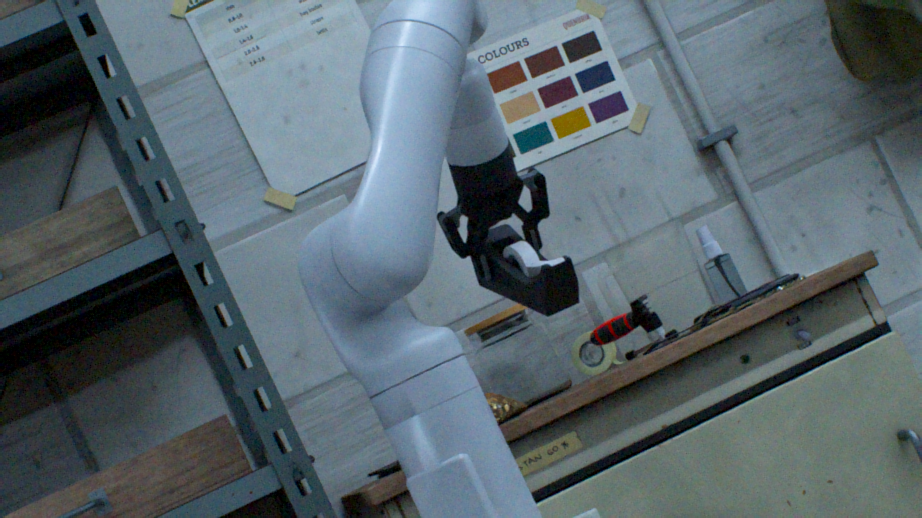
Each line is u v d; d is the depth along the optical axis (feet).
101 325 8.752
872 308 7.704
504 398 7.722
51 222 7.534
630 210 9.129
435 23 6.251
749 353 7.626
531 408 8.113
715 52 9.260
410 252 5.881
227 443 7.499
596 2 9.218
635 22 9.230
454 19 6.303
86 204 7.557
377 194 5.900
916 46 9.055
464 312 8.983
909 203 9.292
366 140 9.007
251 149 8.953
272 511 8.780
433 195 6.034
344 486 8.829
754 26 9.297
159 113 8.922
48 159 8.837
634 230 9.120
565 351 9.021
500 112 9.096
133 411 8.757
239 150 8.946
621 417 7.539
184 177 8.903
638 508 7.446
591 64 9.173
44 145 8.842
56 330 8.726
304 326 8.891
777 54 9.296
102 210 7.562
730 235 9.170
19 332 7.942
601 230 9.102
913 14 9.052
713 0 9.288
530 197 9.078
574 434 7.508
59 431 8.712
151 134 7.452
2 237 7.506
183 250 7.418
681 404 7.572
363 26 9.065
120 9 8.950
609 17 9.218
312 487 7.377
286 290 8.899
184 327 8.826
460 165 7.904
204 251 7.427
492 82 9.107
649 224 9.132
